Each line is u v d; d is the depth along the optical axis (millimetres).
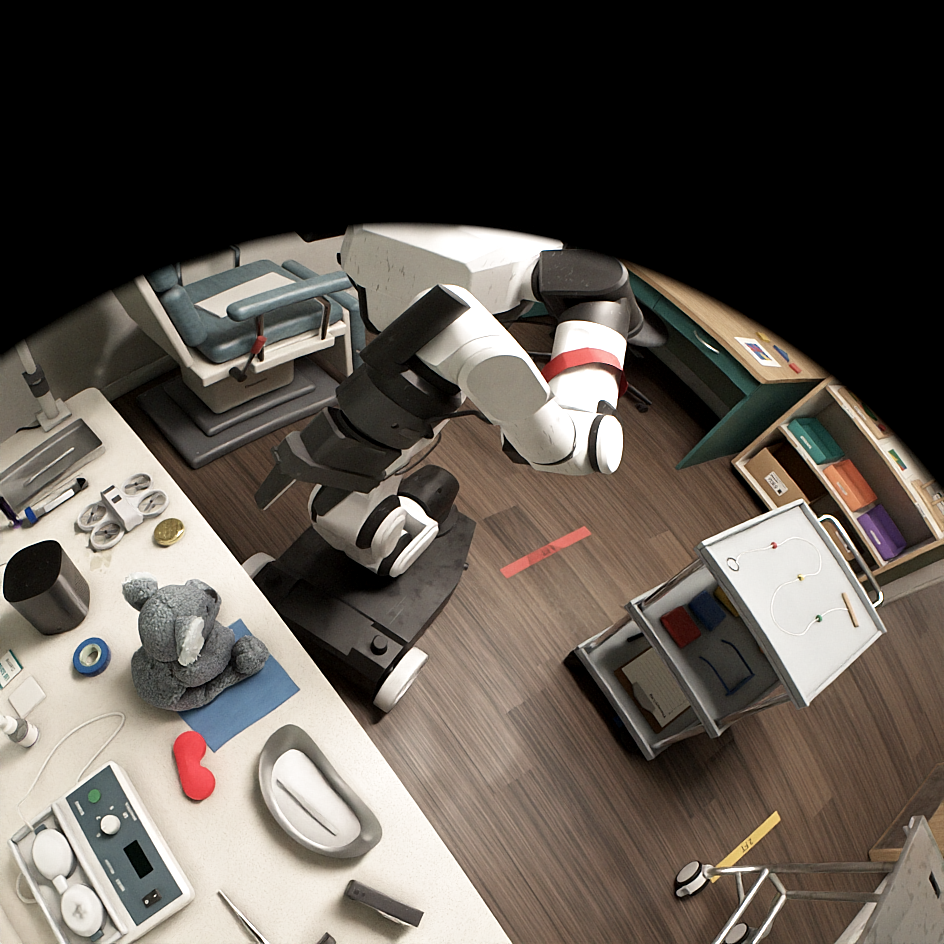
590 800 1819
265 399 1514
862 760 2001
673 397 1833
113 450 740
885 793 2030
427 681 1736
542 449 480
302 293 933
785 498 1732
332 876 828
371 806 831
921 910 998
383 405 372
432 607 1559
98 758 774
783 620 1020
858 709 1994
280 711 808
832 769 1972
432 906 848
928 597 2105
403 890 842
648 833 1852
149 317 881
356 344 1355
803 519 1031
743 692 1377
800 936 1966
